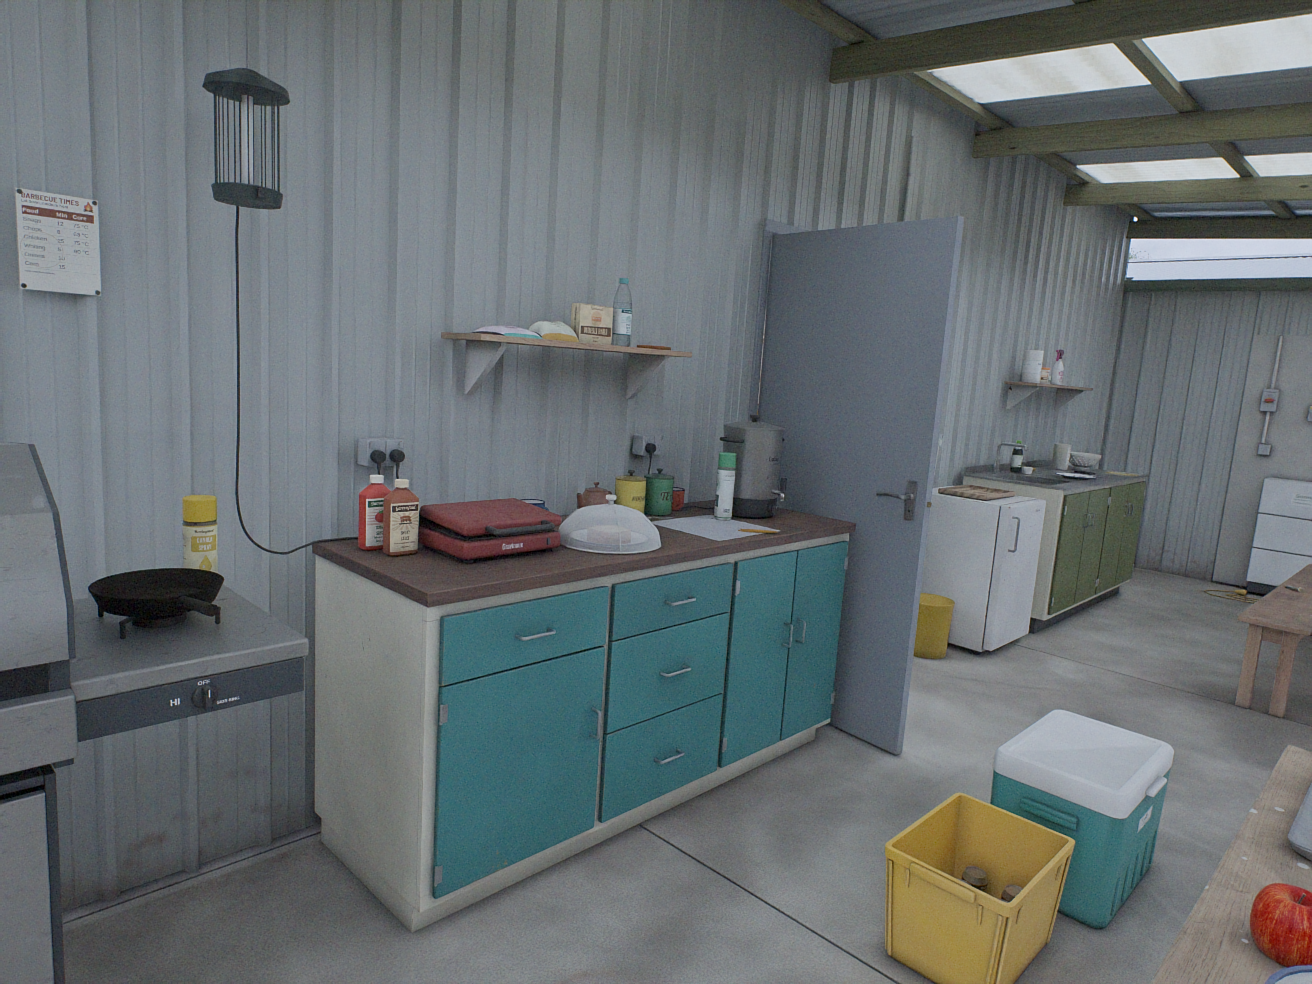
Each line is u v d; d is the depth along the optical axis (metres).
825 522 3.150
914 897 2.035
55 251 1.835
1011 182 5.255
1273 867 1.028
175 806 2.227
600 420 3.100
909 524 3.147
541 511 2.366
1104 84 3.969
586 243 2.929
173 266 2.023
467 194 2.570
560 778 2.265
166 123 1.976
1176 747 3.510
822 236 3.401
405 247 2.452
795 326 3.533
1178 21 2.791
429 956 2.005
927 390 3.062
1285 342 6.365
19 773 1.251
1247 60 3.511
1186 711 3.927
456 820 2.034
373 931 2.077
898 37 3.487
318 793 2.402
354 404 2.411
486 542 2.181
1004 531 4.376
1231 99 3.994
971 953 1.944
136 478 2.045
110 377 1.974
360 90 2.290
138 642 1.463
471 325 2.650
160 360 2.044
